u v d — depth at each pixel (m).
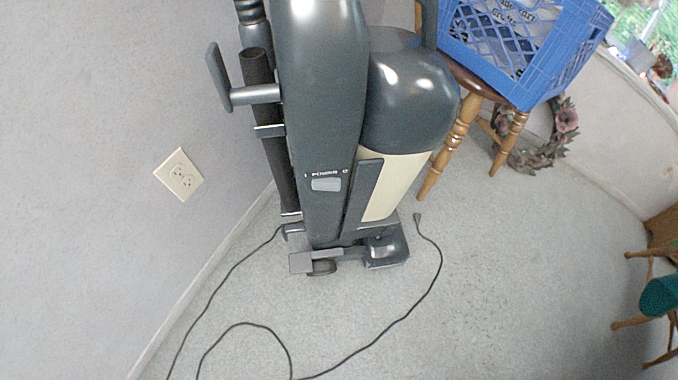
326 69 0.177
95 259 0.296
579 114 0.776
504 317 0.608
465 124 0.564
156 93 0.296
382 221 0.540
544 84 0.352
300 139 0.241
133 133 0.290
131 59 0.236
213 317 0.593
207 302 0.613
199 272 0.607
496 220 0.789
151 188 0.363
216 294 0.628
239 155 0.559
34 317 0.192
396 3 0.891
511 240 0.748
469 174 0.897
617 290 0.617
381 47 0.232
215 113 0.426
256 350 0.557
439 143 0.298
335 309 0.625
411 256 0.713
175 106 0.338
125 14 0.196
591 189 0.898
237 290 0.638
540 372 0.504
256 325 0.587
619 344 0.493
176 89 0.324
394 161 0.324
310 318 0.610
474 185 0.869
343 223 0.488
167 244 0.454
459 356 0.555
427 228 0.766
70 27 0.146
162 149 0.352
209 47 0.156
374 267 0.664
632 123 0.606
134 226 0.356
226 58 0.382
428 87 0.232
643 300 0.311
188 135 0.391
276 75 0.538
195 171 0.441
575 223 0.790
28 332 0.179
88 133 0.227
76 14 0.144
